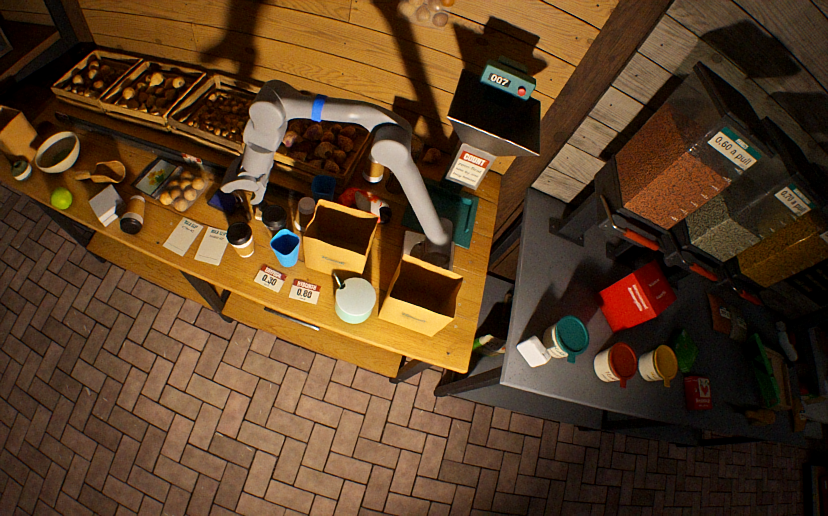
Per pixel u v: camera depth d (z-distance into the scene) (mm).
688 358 1002
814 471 1675
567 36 722
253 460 1315
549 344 916
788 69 527
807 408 1412
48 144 821
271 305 845
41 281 1373
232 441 1329
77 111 966
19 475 937
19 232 1437
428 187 1099
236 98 1097
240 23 906
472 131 683
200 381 1412
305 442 1409
